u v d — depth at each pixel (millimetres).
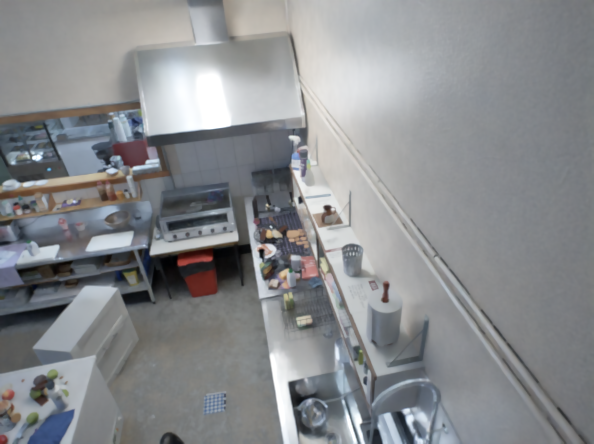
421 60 1516
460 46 1260
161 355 4288
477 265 1356
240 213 5260
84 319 3738
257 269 3945
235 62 3875
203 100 3797
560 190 957
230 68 3862
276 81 3892
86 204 4651
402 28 1630
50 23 3796
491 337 1344
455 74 1309
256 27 4127
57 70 4009
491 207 1229
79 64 4015
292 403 3074
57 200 4707
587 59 836
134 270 4664
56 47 3905
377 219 2309
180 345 4379
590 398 972
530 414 1208
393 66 1770
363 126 2297
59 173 7354
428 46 1450
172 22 3967
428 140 1557
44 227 4809
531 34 972
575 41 857
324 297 3585
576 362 996
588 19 821
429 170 1587
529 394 1187
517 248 1141
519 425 1272
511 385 1231
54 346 3502
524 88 1020
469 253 1394
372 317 1988
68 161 7274
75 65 4013
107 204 4635
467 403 1587
